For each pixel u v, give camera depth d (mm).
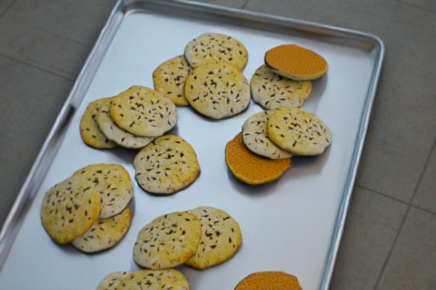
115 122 1036
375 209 987
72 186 980
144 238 954
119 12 1184
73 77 1132
